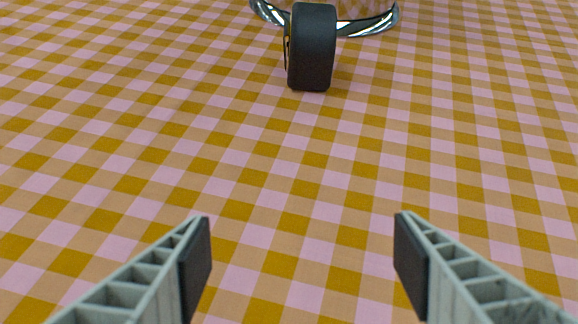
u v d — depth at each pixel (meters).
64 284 0.266
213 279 0.275
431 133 0.408
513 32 0.595
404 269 0.128
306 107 0.426
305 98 0.438
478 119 0.430
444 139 0.402
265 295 0.269
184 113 0.405
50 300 0.257
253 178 0.346
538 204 0.346
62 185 0.327
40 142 0.362
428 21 0.604
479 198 0.346
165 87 0.436
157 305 0.095
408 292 0.124
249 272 0.281
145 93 0.426
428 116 0.429
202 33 0.531
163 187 0.332
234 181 0.342
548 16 0.648
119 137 0.373
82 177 0.335
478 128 0.419
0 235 0.289
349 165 0.366
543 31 0.605
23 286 0.263
